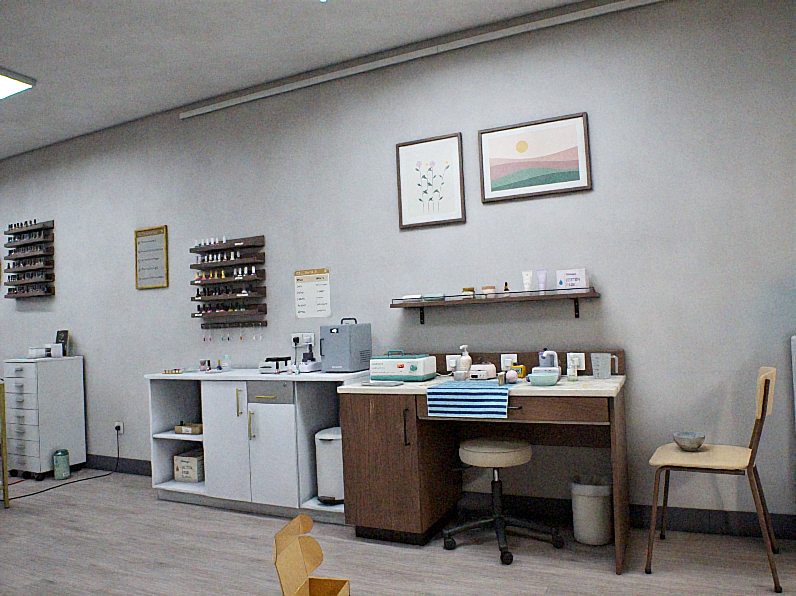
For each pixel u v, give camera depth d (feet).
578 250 9.715
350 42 10.945
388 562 8.375
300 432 10.407
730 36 8.760
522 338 10.095
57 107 13.240
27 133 14.816
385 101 11.331
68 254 15.371
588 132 9.675
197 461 12.017
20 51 10.459
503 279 10.260
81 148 15.240
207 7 9.446
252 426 10.700
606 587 7.231
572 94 9.797
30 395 13.765
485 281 10.400
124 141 14.510
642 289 9.272
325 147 11.905
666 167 9.145
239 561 8.595
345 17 10.016
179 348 13.540
